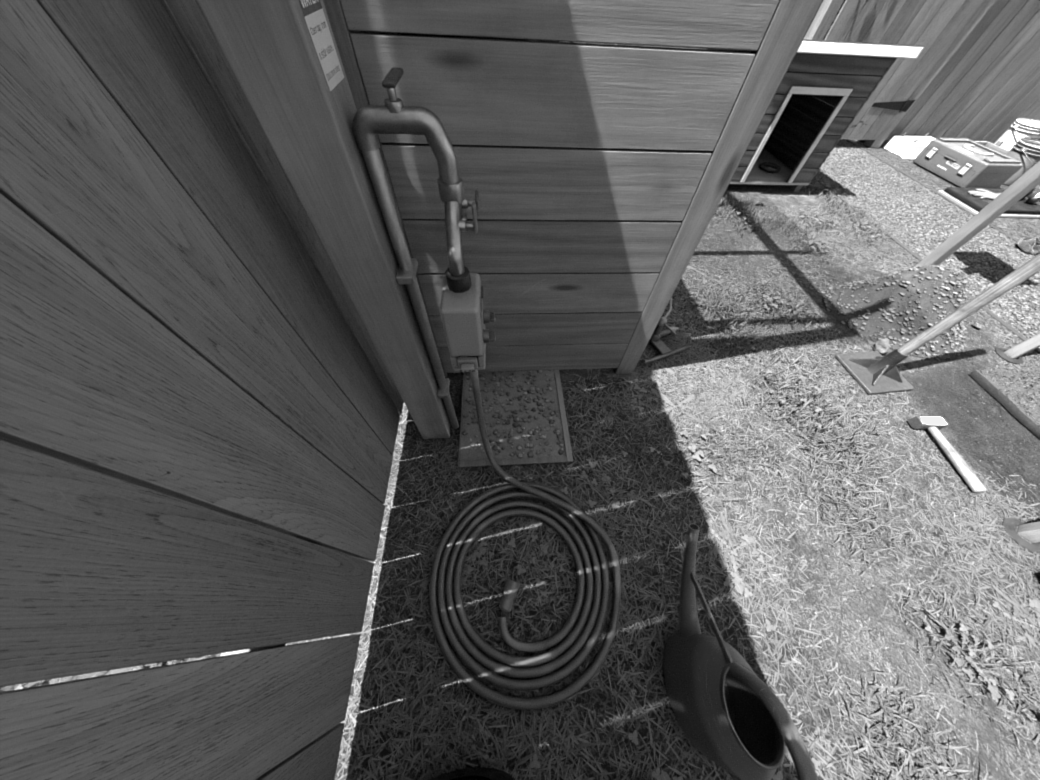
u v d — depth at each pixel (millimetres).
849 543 928
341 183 423
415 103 547
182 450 340
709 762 667
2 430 219
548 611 804
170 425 329
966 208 2218
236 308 416
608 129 596
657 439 1095
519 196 682
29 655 228
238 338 417
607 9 475
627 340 1087
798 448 1100
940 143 2520
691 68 535
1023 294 1680
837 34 2245
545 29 487
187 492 344
